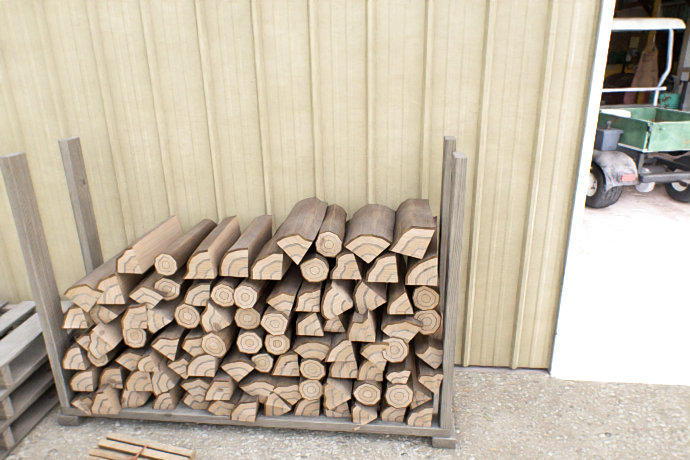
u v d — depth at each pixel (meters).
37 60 2.159
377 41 1.993
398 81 2.037
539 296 2.288
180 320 1.922
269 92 2.105
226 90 2.117
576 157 2.066
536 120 2.029
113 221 2.384
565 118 2.019
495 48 1.958
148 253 1.943
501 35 1.940
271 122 2.147
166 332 1.970
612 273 3.435
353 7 1.960
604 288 3.227
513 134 2.061
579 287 3.247
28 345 2.058
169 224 2.134
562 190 2.118
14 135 2.267
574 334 2.724
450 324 1.787
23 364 2.098
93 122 2.225
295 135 2.152
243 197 2.276
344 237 1.927
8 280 2.537
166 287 1.906
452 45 1.969
